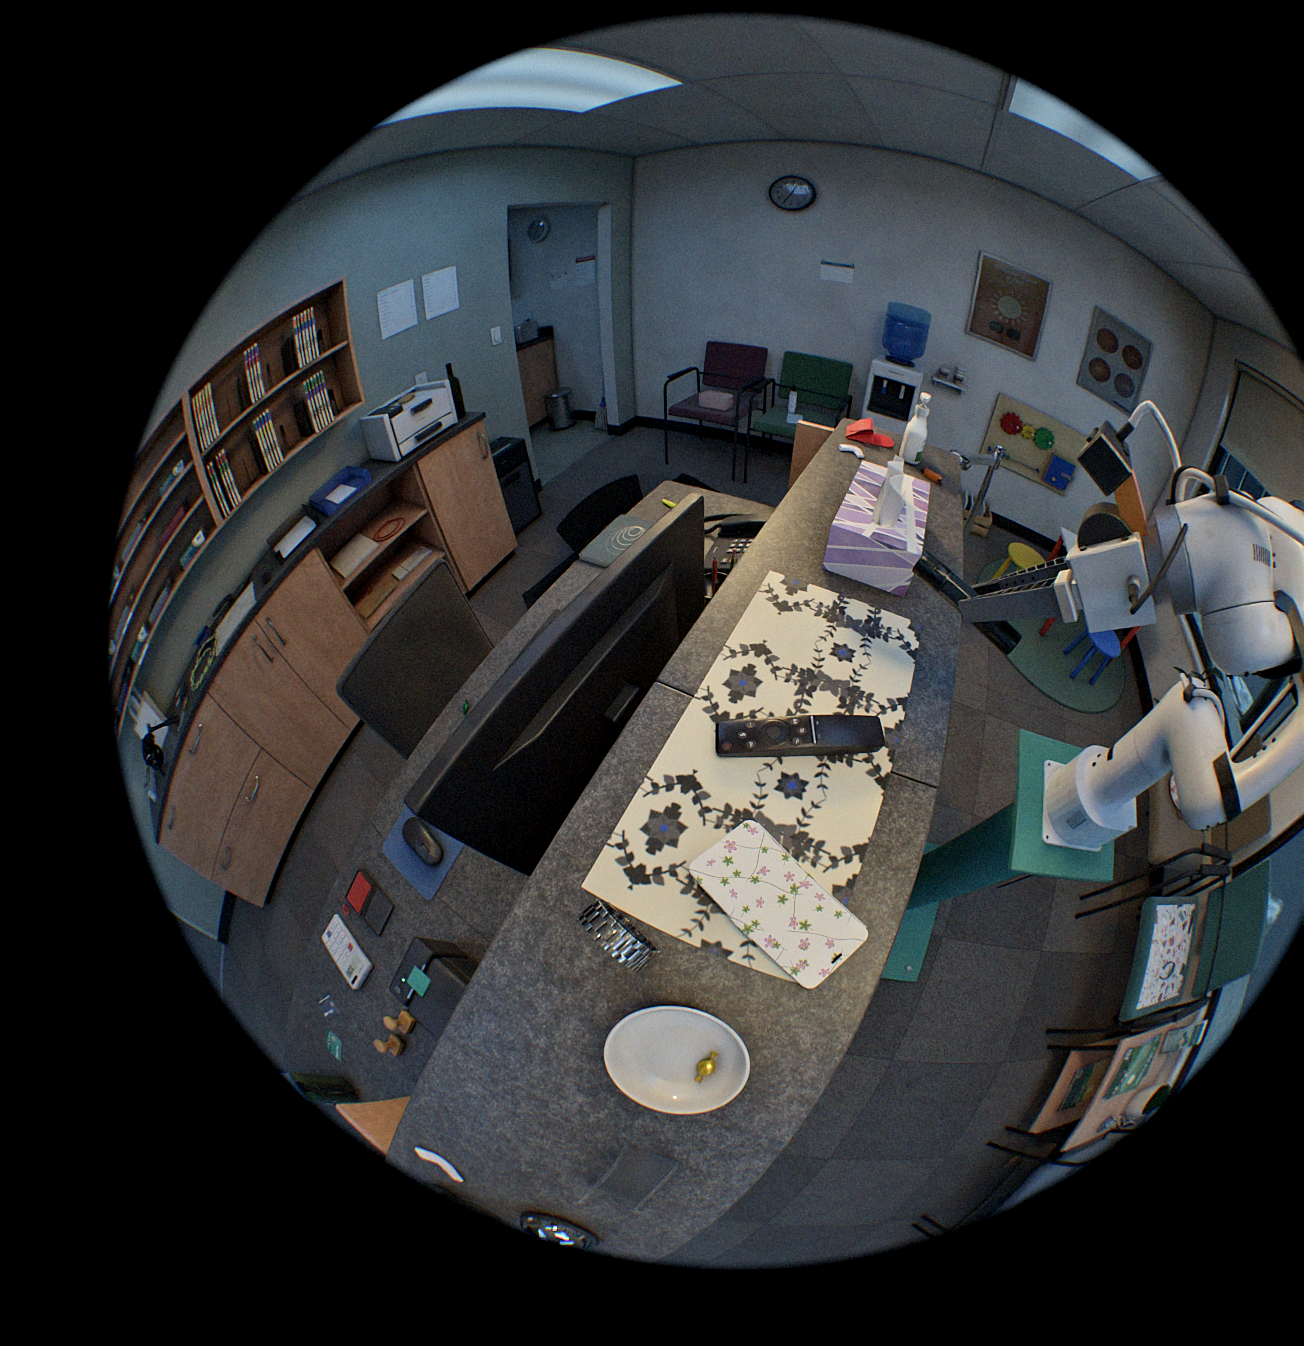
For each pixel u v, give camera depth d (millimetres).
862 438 897
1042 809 446
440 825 297
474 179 728
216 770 512
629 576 473
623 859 333
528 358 2810
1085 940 959
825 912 297
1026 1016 803
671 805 370
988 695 1755
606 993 252
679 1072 202
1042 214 899
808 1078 204
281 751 906
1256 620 96
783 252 1892
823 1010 251
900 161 1046
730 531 1103
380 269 739
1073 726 1643
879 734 405
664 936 293
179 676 422
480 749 332
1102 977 807
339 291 550
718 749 396
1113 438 169
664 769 392
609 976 263
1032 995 861
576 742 456
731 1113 178
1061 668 1871
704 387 2907
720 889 309
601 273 2133
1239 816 563
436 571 833
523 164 866
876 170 1172
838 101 513
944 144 684
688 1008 228
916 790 388
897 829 362
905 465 838
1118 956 847
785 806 375
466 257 1131
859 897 320
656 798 373
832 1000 257
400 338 1127
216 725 541
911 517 562
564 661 417
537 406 3216
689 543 579
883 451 874
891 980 1006
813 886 312
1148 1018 433
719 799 376
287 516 974
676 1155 135
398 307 994
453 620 913
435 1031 270
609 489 2162
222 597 686
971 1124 488
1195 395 1069
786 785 388
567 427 3380
